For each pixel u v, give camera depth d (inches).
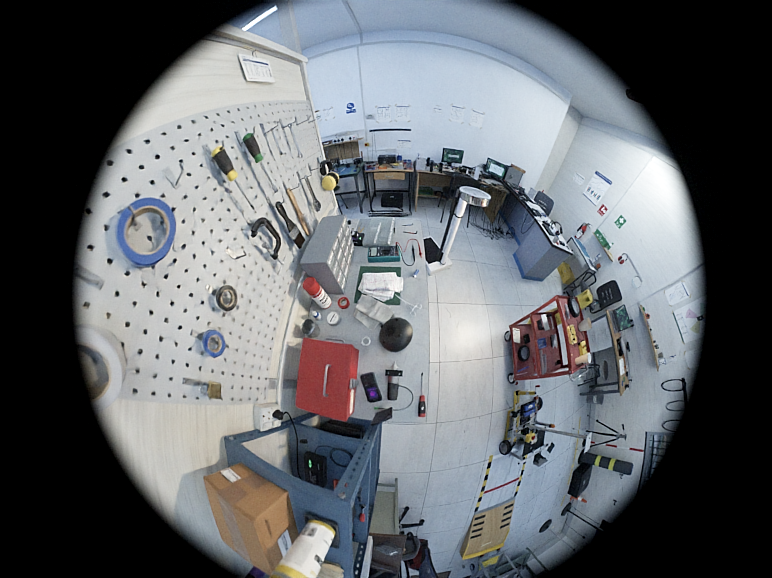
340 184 93.77
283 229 18.61
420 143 63.71
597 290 35.86
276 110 6.45
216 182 5.36
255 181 10.35
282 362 19.32
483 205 31.15
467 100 29.65
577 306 23.30
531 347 44.43
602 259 30.67
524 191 66.52
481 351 52.66
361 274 32.86
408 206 94.83
